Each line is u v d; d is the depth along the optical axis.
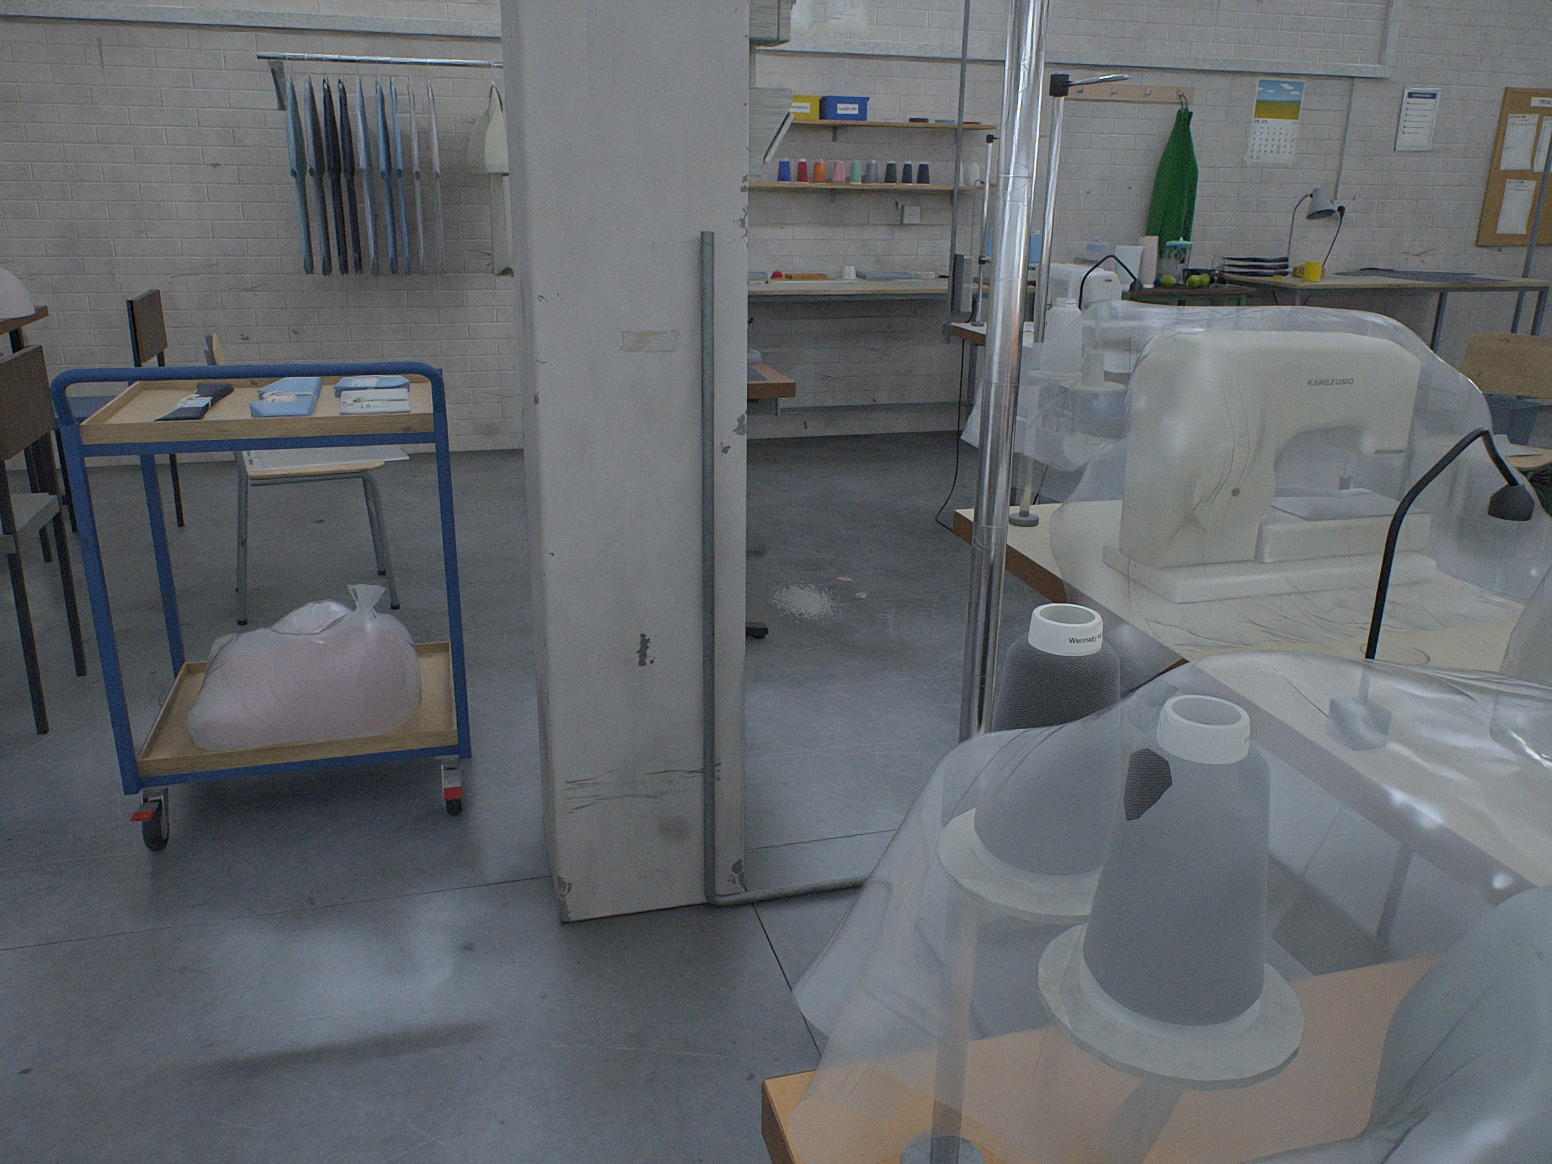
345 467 3.531
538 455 1.903
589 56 1.739
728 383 1.945
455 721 2.535
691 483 1.980
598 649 2.026
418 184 4.904
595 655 2.028
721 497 2.002
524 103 1.736
